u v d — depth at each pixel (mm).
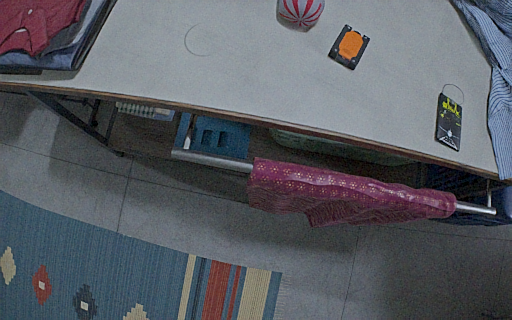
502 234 1068
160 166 1128
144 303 1008
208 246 1066
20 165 1119
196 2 433
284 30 422
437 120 395
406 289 1028
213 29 421
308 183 463
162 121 997
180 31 420
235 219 1089
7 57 348
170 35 418
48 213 1074
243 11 429
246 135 981
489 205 460
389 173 966
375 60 414
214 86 400
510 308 974
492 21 394
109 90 398
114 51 413
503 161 377
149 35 419
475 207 456
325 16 430
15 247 1031
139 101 399
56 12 336
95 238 1057
